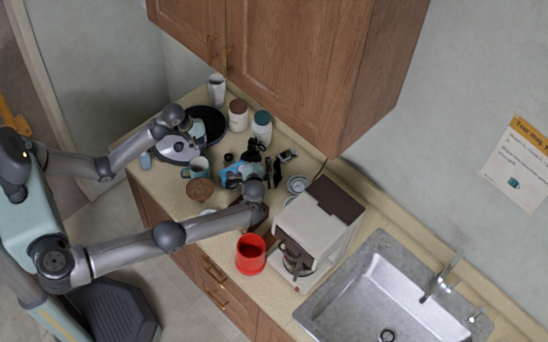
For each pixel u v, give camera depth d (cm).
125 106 262.0
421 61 131.9
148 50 247.8
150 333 224.6
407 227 179.5
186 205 186.5
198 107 213.8
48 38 194.8
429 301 167.4
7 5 176.3
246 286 168.1
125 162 168.7
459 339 164.4
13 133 120.1
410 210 175.5
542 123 110.0
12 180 113.9
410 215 175.3
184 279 263.9
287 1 111.7
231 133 208.0
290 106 138.4
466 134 134.1
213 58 148.8
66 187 295.7
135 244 132.9
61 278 120.7
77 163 161.9
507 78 111.8
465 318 161.1
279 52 126.2
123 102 258.8
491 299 162.3
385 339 173.6
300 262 154.8
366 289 186.1
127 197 293.4
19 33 184.8
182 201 187.5
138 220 284.4
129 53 238.9
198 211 185.2
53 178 299.3
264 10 120.2
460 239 162.0
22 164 113.1
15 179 114.0
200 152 191.8
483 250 155.2
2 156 111.9
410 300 176.3
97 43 218.6
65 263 122.8
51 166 154.9
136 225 282.4
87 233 277.6
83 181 271.9
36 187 131.4
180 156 196.1
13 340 234.7
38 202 128.5
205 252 195.5
